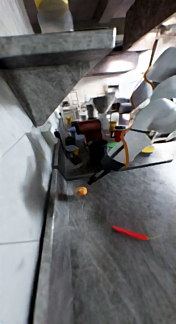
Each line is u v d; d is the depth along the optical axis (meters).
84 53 0.222
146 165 0.568
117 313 0.194
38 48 0.195
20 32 0.621
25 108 0.329
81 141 0.925
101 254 0.267
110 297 0.210
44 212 0.259
